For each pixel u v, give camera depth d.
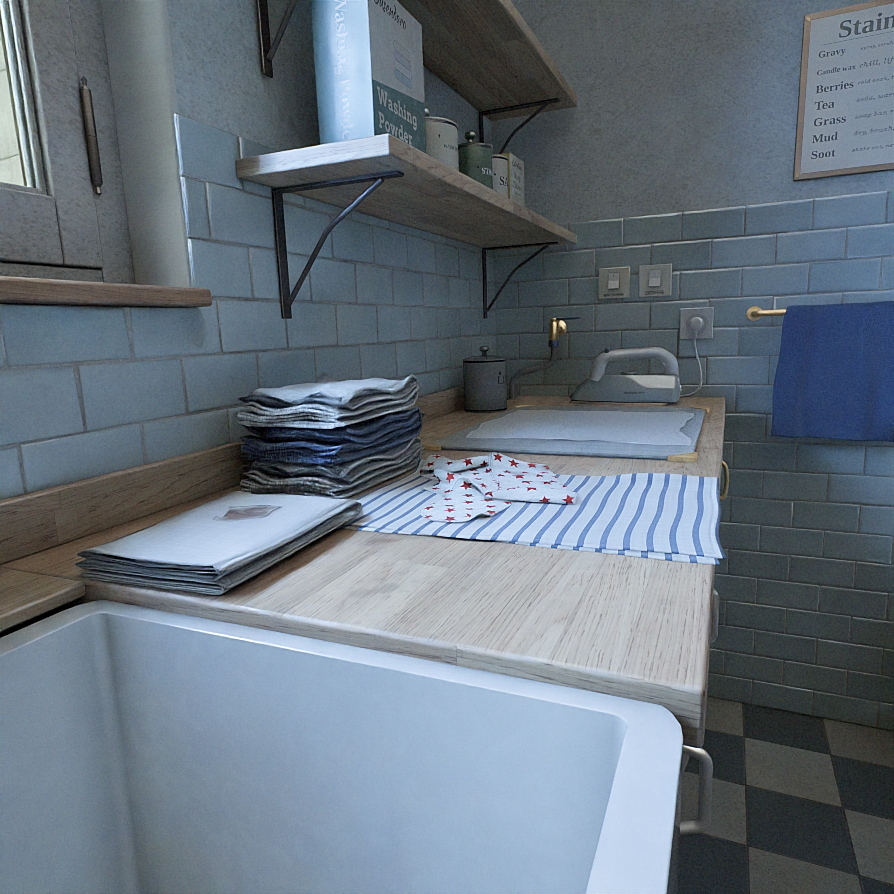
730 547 1.848
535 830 0.420
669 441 1.115
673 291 1.788
